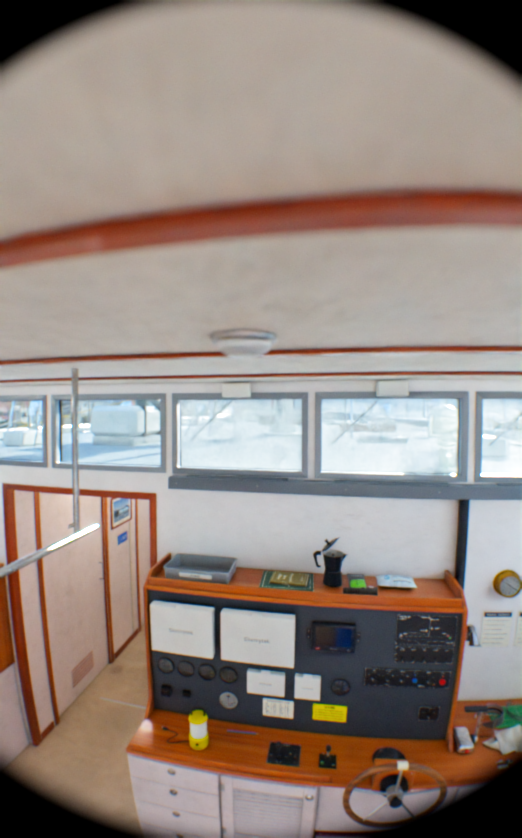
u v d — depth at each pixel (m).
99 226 0.306
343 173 0.245
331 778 1.390
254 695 1.745
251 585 1.832
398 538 1.900
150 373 1.596
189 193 0.272
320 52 0.149
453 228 0.289
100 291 0.500
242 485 1.978
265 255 0.388
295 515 1.997
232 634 1.681
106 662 3.458
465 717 1.702
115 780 2.167
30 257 0.344
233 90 0.174
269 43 0.144
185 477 2.042
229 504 2.064
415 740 1.593
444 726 1.575
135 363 1.265
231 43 0.144
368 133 0.204
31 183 0.246
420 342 0.866
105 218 0.305
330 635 1.644
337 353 0.955
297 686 1.679
